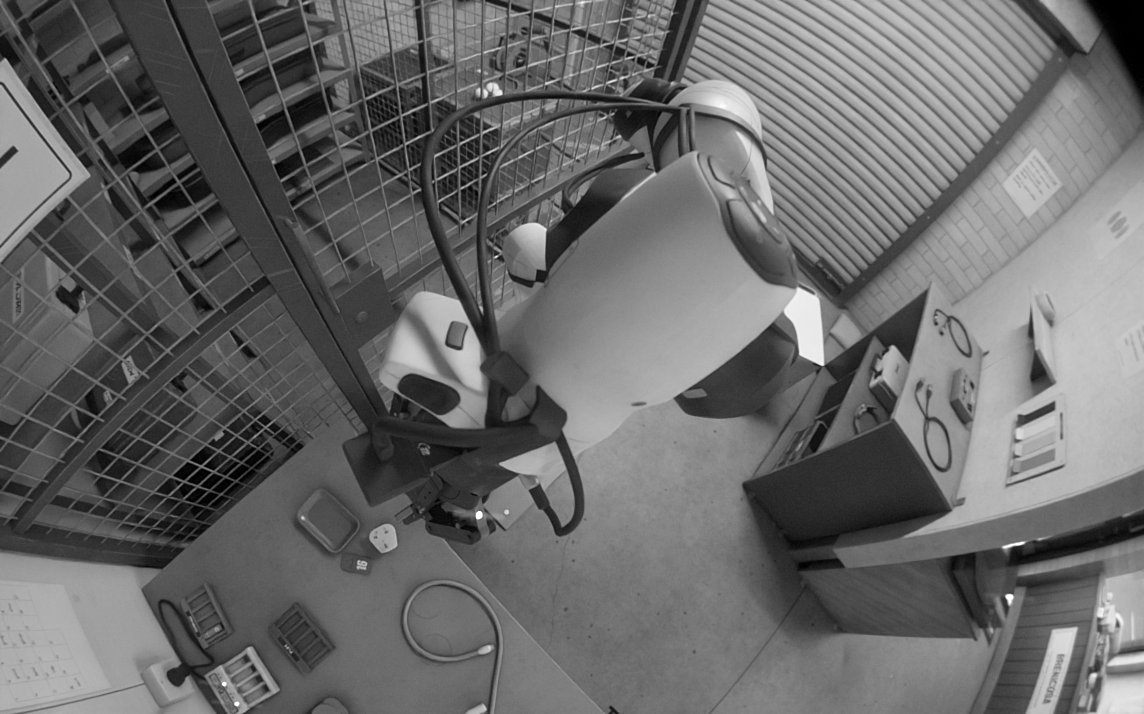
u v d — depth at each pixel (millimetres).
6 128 168
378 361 1920
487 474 260
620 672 1477
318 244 2160
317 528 801
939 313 984
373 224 2194
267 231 481
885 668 1346
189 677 698
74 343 509
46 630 438
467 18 2215
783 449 1672
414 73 1966
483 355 219
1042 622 891
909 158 1102
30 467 627
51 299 445
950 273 1257
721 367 225
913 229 1296
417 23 1227
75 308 501
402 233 2166
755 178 282
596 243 161
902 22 652
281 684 706
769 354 215
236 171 385
